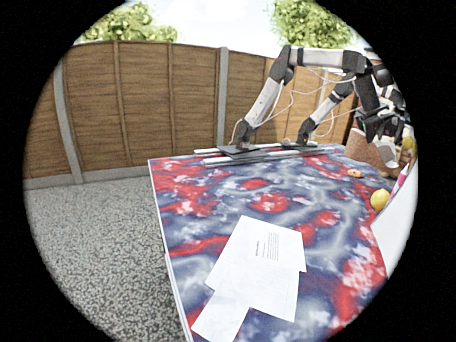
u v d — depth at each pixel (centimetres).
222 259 32.1
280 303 24.7
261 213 45.8
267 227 40.8
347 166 83.2
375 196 45.9
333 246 35.7
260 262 31.8
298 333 20.5
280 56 56.3
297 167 77.7
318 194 56.3
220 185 58.7
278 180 64.5
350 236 38.4
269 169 73.8
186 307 23.8
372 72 42.6
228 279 28.4
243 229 39.9
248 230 39.7
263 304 24.6
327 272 29.8
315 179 67.0
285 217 44.7
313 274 29.5
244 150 81.5
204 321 22.1
